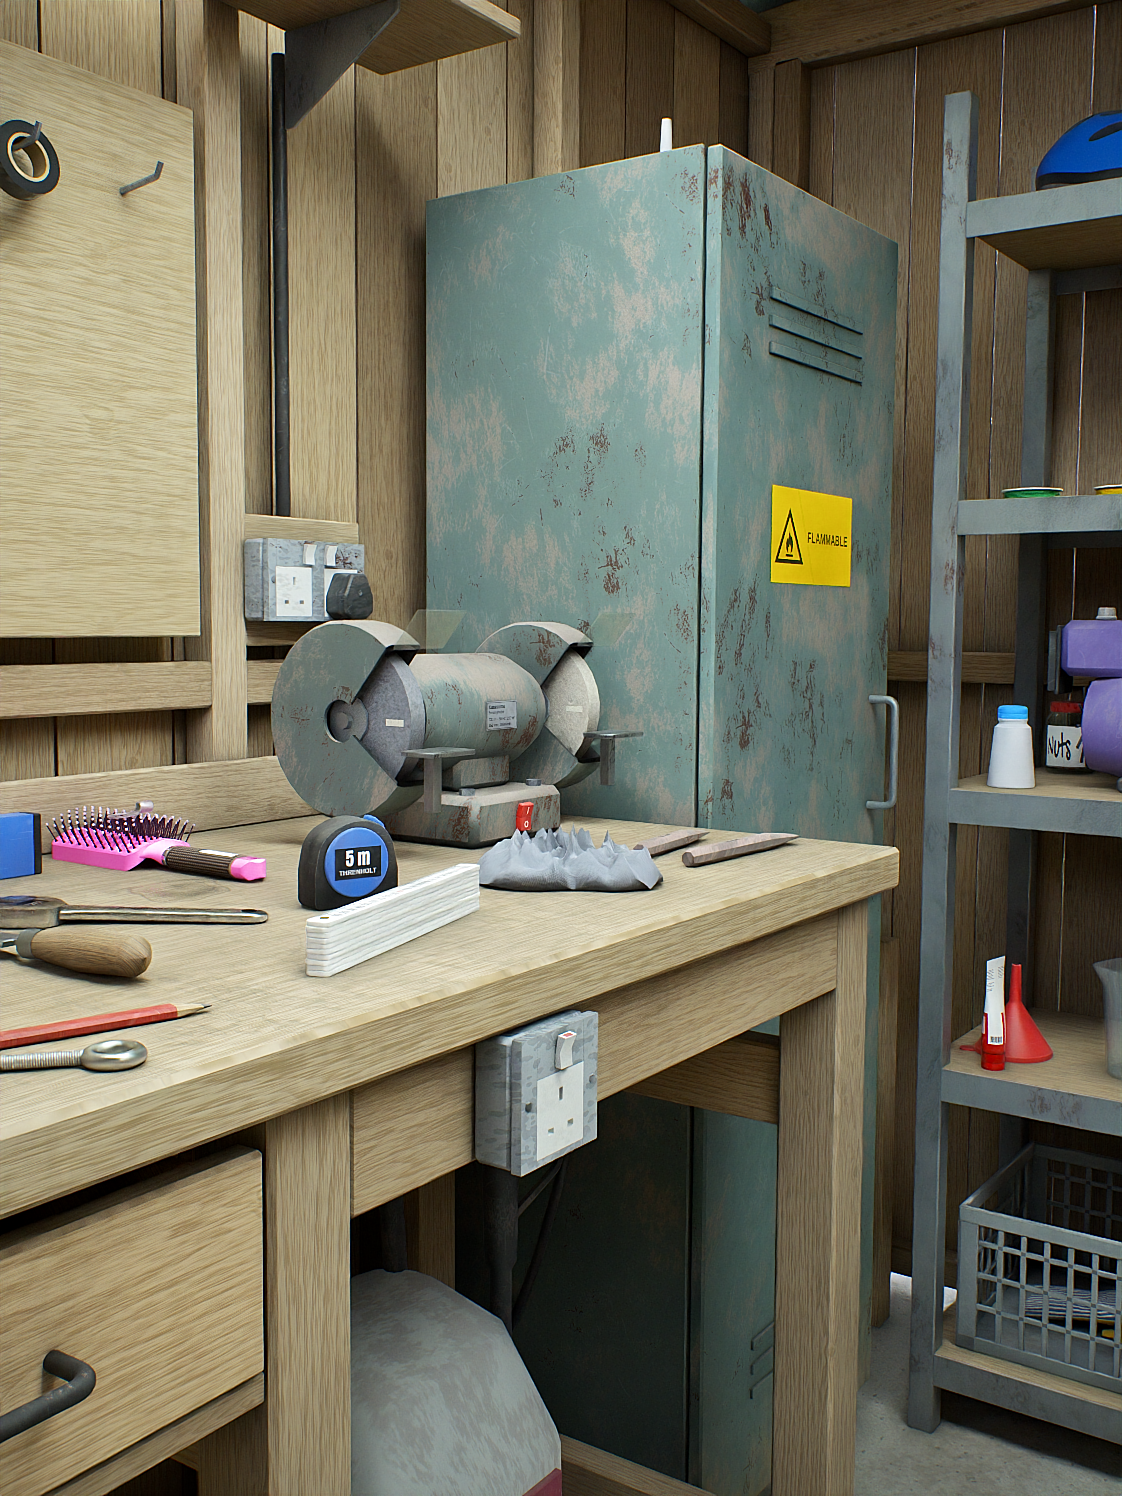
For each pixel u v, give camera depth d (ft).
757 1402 5.796
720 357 5.116
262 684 5.234
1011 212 6.117
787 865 4.355
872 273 6.128
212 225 4.922
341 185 5.628
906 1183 8.228
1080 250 6.859
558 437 5.491
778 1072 4.781
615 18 7.091
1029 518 6.153
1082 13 7.303
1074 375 7.432
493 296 5.621
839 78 8.044
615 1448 5.637
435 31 5.122
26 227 4.303
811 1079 4.678
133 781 4.712
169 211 4.724
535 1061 3.042
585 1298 5.673
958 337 6.277
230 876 4.032
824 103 8.102
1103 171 6.212
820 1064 4.656
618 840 4.832
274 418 5.407
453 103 6.141
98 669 4.654
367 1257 6.078
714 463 5.137
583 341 5.401
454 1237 5.843
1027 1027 6.688
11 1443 2.187
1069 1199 7.411
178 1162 2.626
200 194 4.919
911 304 7.891
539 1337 5.815
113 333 4.571
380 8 4.885
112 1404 2.337
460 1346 4.308
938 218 7.779
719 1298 5.484
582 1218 5.657
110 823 4.309
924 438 7.897
